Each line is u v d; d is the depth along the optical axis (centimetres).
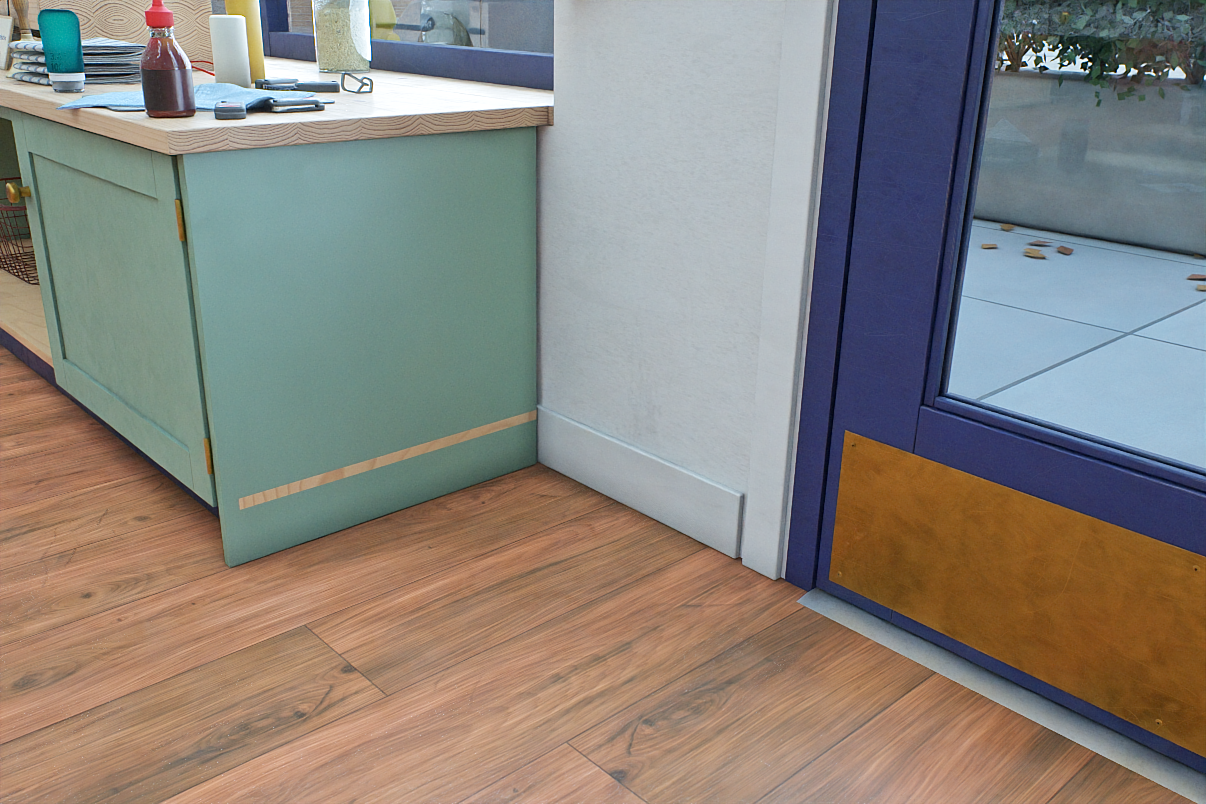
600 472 167.8
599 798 105.1
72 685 120.3
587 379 166.9
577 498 167.3
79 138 148.7
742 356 142.0
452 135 150.1
